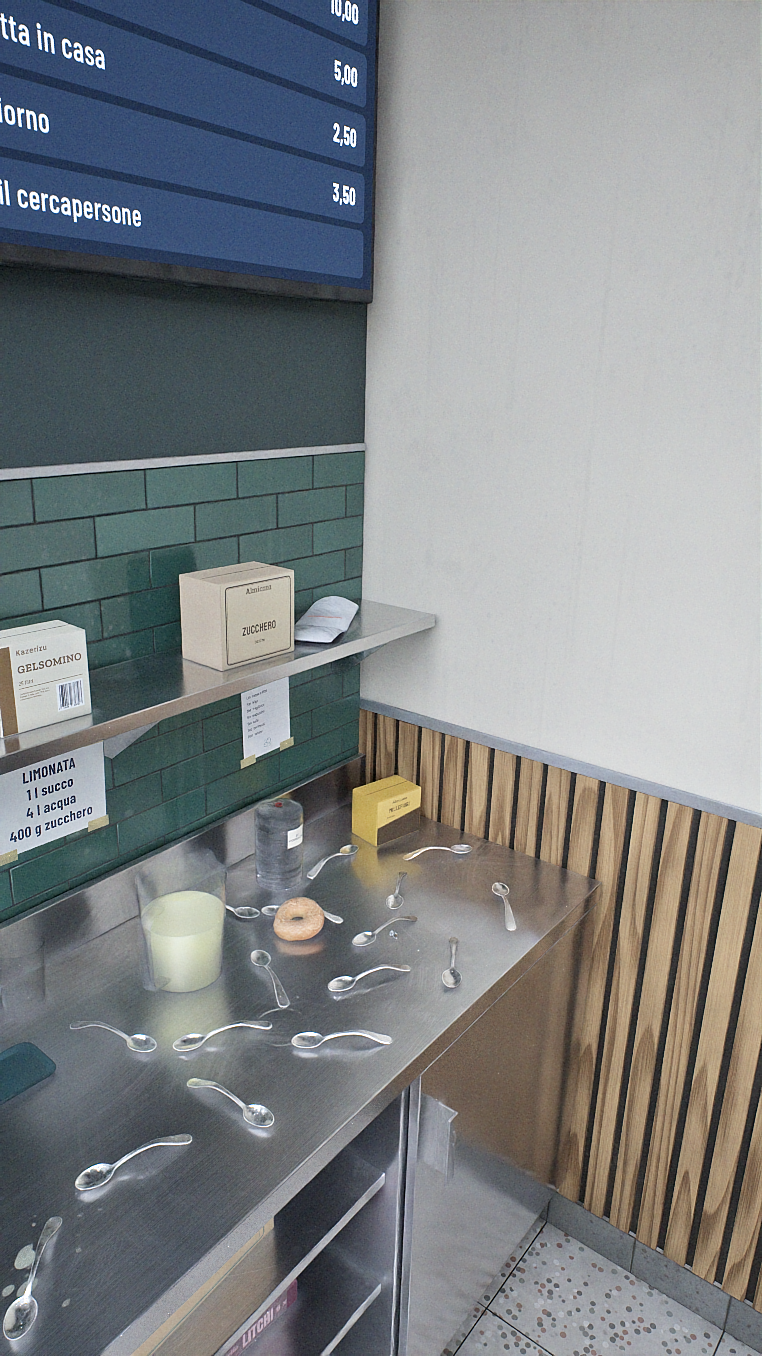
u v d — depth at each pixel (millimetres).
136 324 1390
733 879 1611
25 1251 1004
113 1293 961
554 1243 2037
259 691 1777
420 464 1808
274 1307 1413
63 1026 1343
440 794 1987
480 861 1827
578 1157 1982
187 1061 1283
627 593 1609
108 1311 943
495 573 1764
